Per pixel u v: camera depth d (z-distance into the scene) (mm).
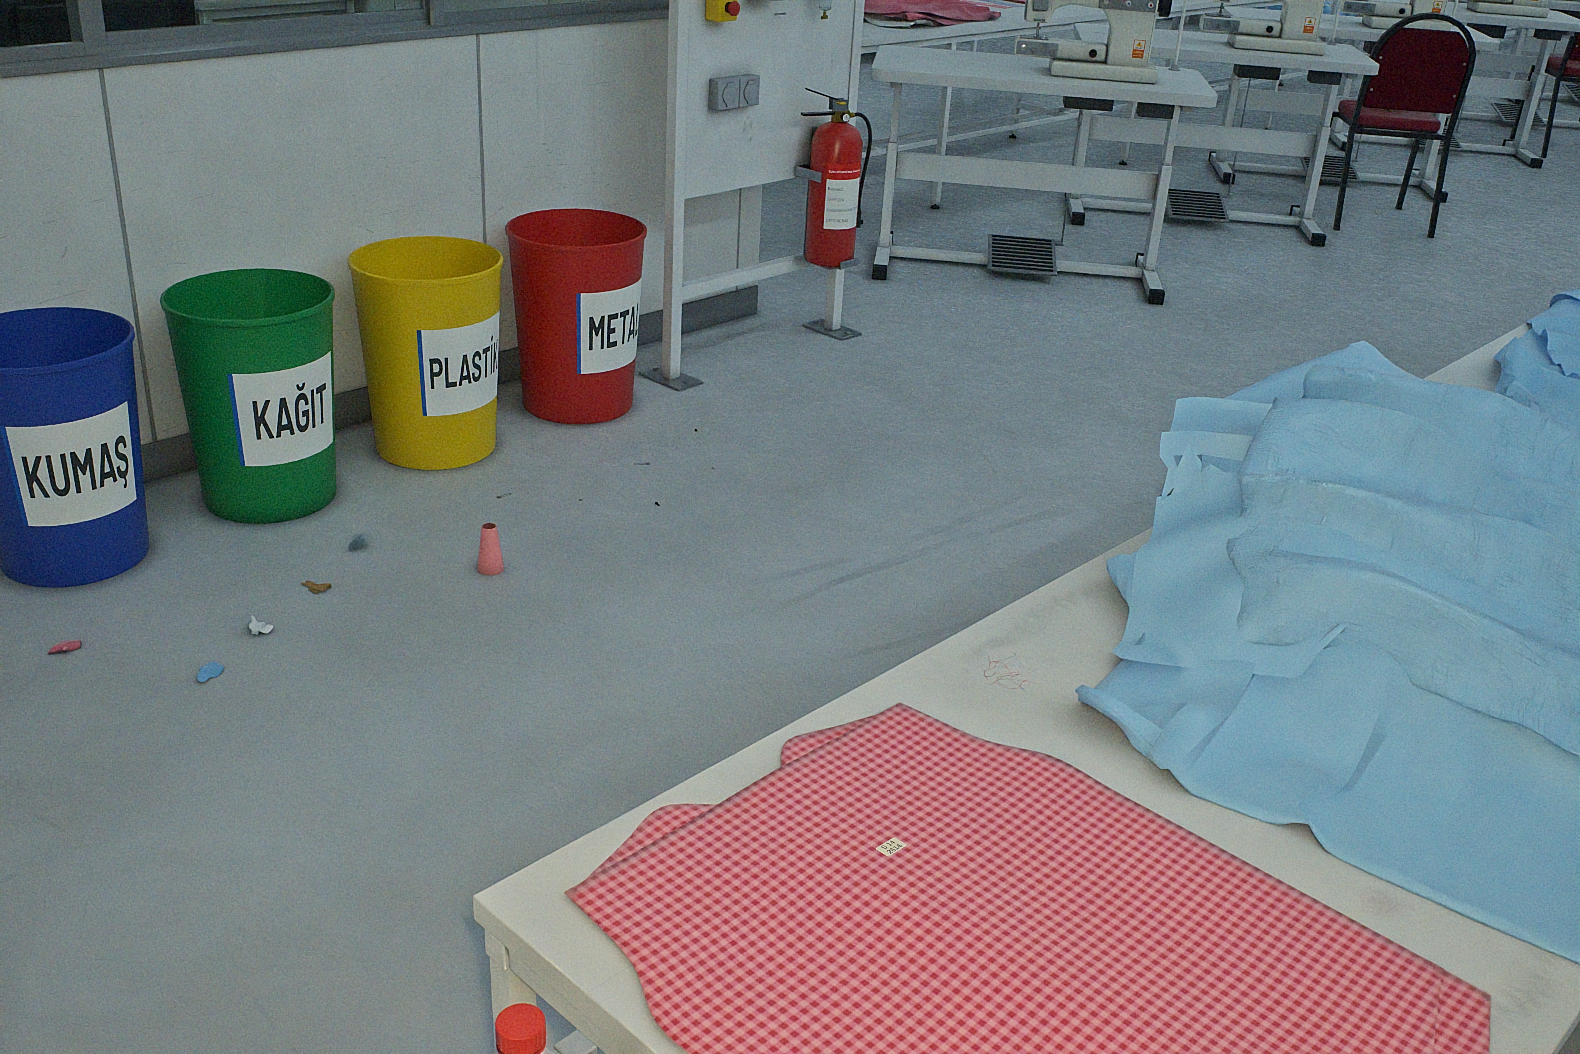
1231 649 1640
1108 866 1388
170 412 3656
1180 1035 1196
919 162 5625
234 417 3367
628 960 1248
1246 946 1301
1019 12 6663
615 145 4375
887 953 1267
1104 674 1697
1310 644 1608
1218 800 1488
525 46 4025
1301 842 1442
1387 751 1538
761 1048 1165
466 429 3813
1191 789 1498
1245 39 6051
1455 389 1786
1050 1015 1209
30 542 3136
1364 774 1515
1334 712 1580
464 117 3966
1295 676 1599
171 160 3434
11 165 3183
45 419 3005
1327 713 1584
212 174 3517
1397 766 1530
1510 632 1530
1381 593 1571
